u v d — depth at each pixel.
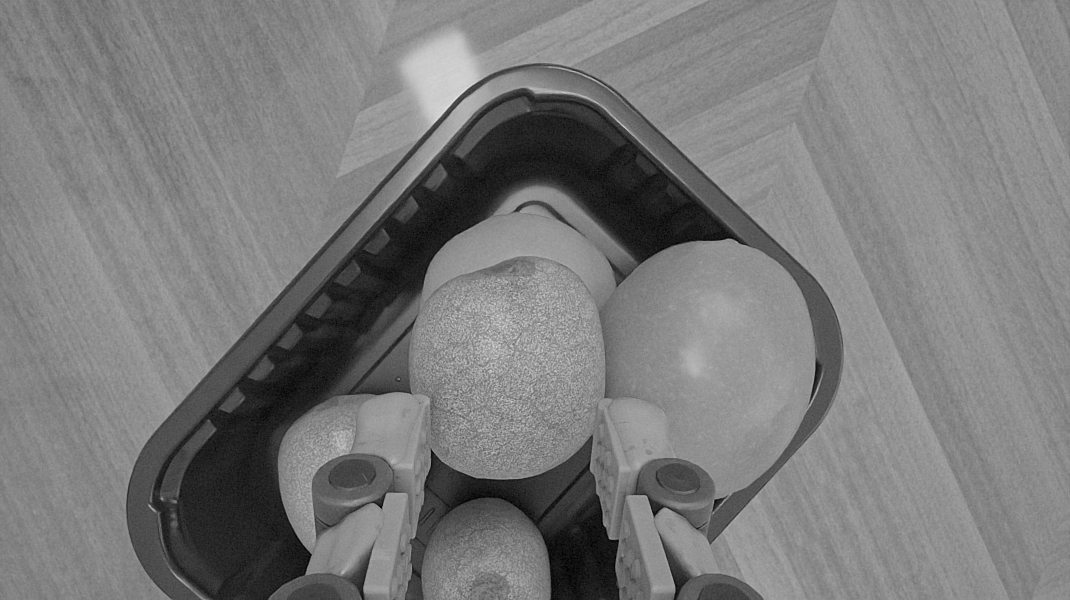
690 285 0.169
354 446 0.126
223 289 0.237
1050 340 0.249
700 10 0.239
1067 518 0.253
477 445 0.150
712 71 0.240
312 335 0.207
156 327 0.237
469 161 0.205
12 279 0.235
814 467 0.248
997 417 0.250
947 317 0.247
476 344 0.144
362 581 0.105
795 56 0.241
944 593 0.252
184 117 0.234
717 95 0.240
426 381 0.150
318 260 0.194
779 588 0.250
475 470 0.156
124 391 0.238
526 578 0.200
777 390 0.166
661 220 0.221
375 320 0.237
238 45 0.234
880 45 0.242
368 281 0.211
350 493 0.113
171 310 0.237
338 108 0.236
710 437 0.164
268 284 0.238
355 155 0.237
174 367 0.238
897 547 0.251
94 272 0.236
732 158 0.242
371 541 0.105
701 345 0.163
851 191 0.244
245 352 0.194
